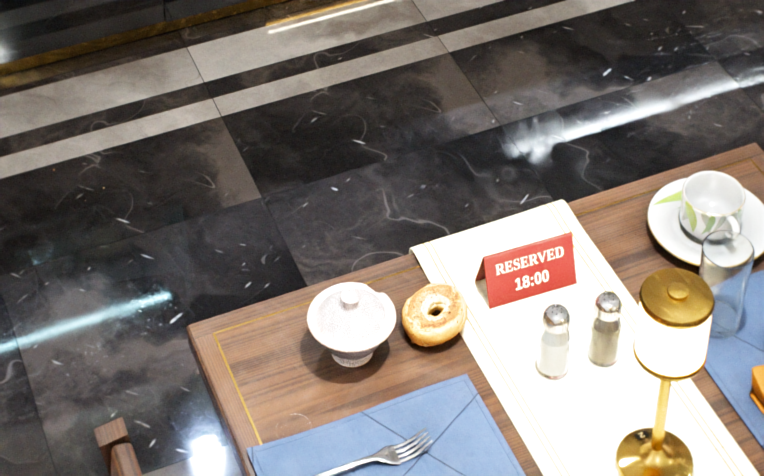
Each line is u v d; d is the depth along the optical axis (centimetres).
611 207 218.0
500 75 372.9
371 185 343.9
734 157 225.7
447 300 199.4
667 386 175.9
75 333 311.6
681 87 369.1
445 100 365.9
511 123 359.5
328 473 182.6
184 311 315.8
